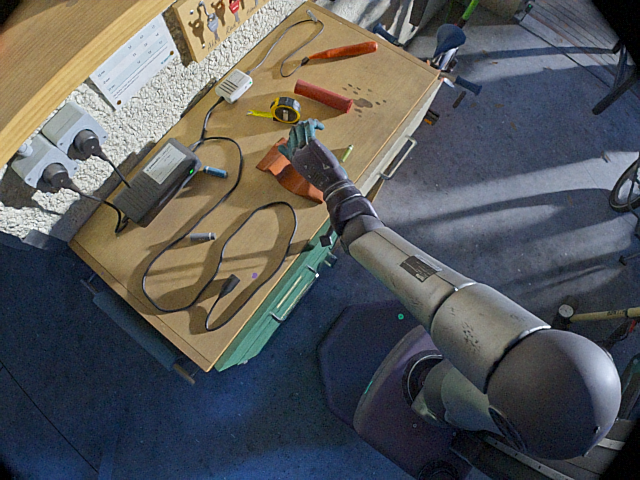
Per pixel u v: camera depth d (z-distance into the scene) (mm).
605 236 1579
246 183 670
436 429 620
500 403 224
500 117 1757
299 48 757
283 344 1450
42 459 1300
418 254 394
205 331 595
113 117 558
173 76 621
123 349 1440
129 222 649
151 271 623
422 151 1696
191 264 627
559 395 191
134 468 1308
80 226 648
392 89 730
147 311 604
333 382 1173
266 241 639
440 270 351
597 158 1700
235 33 684
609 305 1486
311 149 545
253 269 625
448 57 1489
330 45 764
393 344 1207
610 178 1669
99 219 651
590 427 180
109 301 696
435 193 1635
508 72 1844
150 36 511
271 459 1328
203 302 609
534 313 1481
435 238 1575
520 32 1938
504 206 1619
